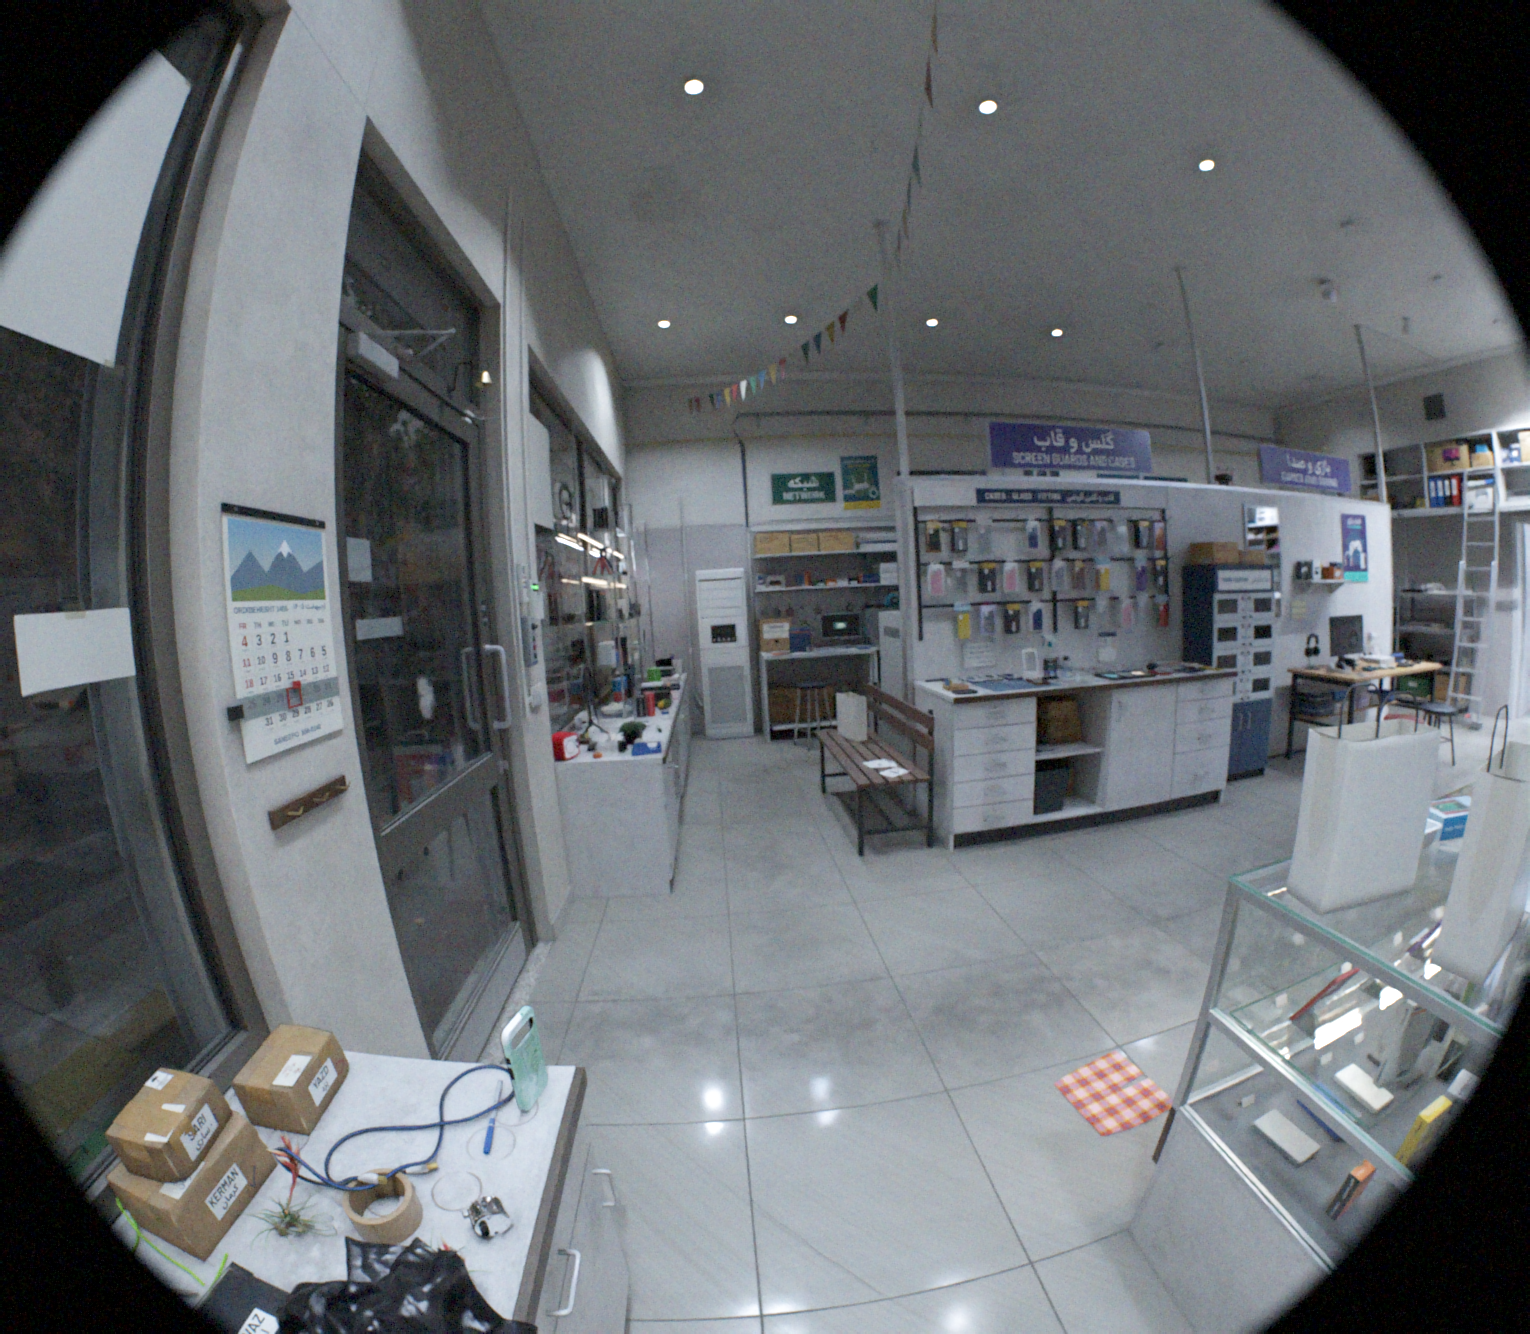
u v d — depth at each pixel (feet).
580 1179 2.498
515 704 7.634
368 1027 3.367
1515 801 1.176
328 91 2.726
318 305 3.228
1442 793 8.246
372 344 4.182
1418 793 1.924
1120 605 11.691
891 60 6.393
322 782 3.359
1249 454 21.160
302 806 3.074
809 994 6.612
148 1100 1.446
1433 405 12.920
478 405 7.023
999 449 11.564
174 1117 1.417
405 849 4.752
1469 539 12.453
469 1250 1.603
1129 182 8.551
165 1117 1.398
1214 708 10.237
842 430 20.404
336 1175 1.836
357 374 4.252
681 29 5.781
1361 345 11.795
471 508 6.861
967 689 10.233
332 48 2.580
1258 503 11.929
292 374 3.053
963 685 10.381
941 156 8.636
